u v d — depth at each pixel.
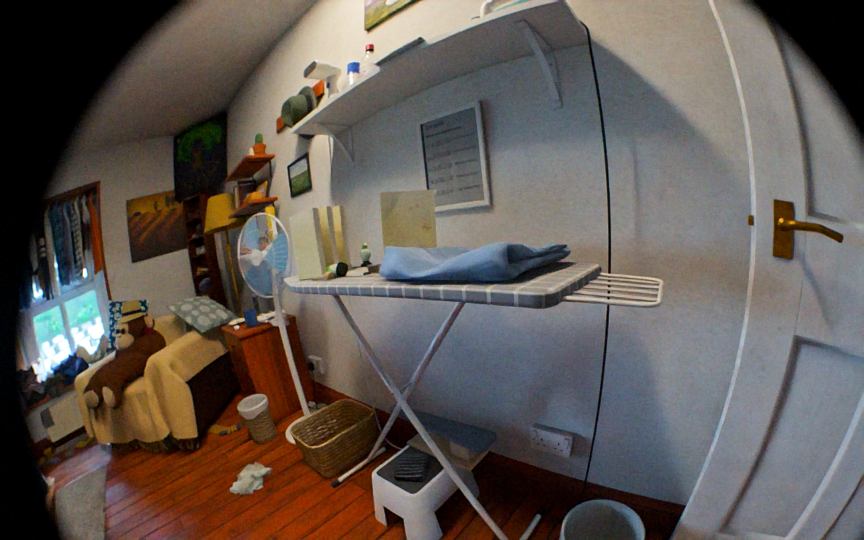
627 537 0.720
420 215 0.828
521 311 0.941
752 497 0.515
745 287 0.554
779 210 0.344
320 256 0.854
